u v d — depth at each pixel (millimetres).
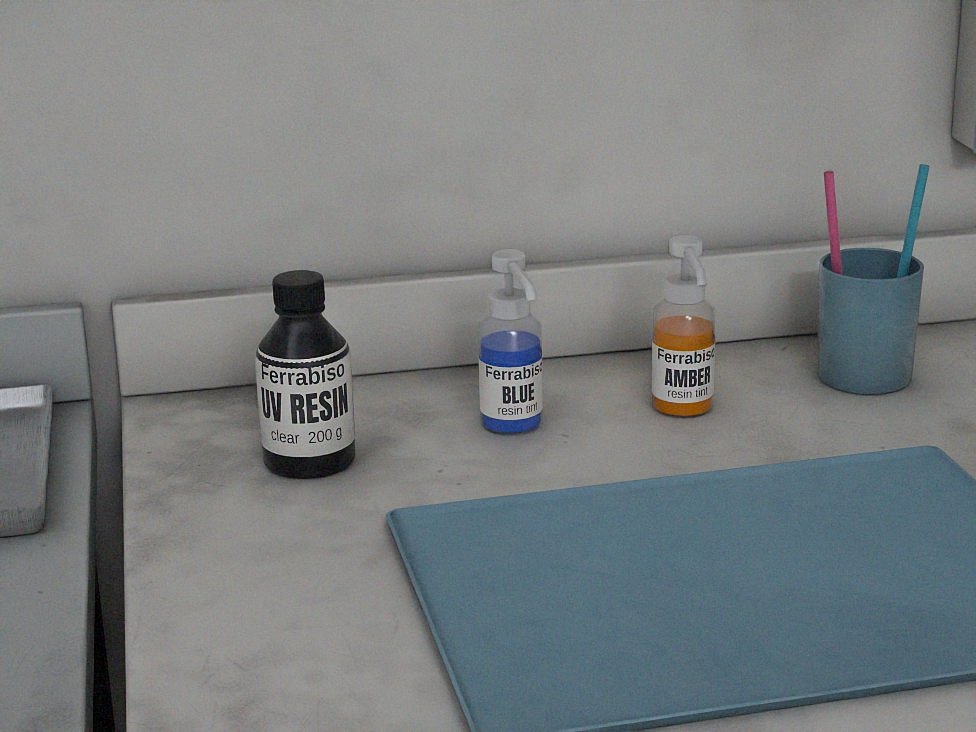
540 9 1272
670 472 1163
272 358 1138
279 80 1256
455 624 982
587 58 1292
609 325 1346
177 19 1228
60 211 1261
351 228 1305
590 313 1340
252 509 1127
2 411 1267
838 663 937
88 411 1276
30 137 1239
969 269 1385
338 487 1153
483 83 1284
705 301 1354
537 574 1032
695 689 917
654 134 1322
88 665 979
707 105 1321
